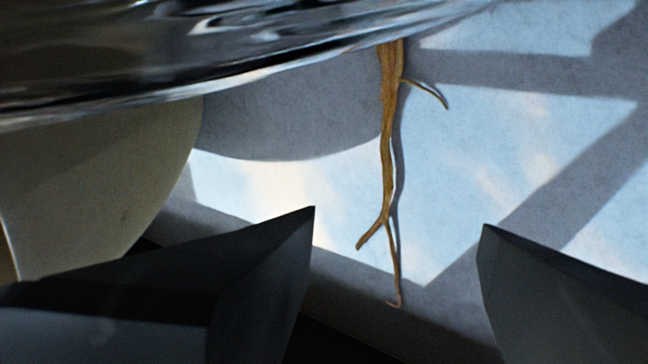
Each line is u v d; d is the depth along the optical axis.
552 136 0.188
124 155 0.244
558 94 0.182
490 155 0.207
